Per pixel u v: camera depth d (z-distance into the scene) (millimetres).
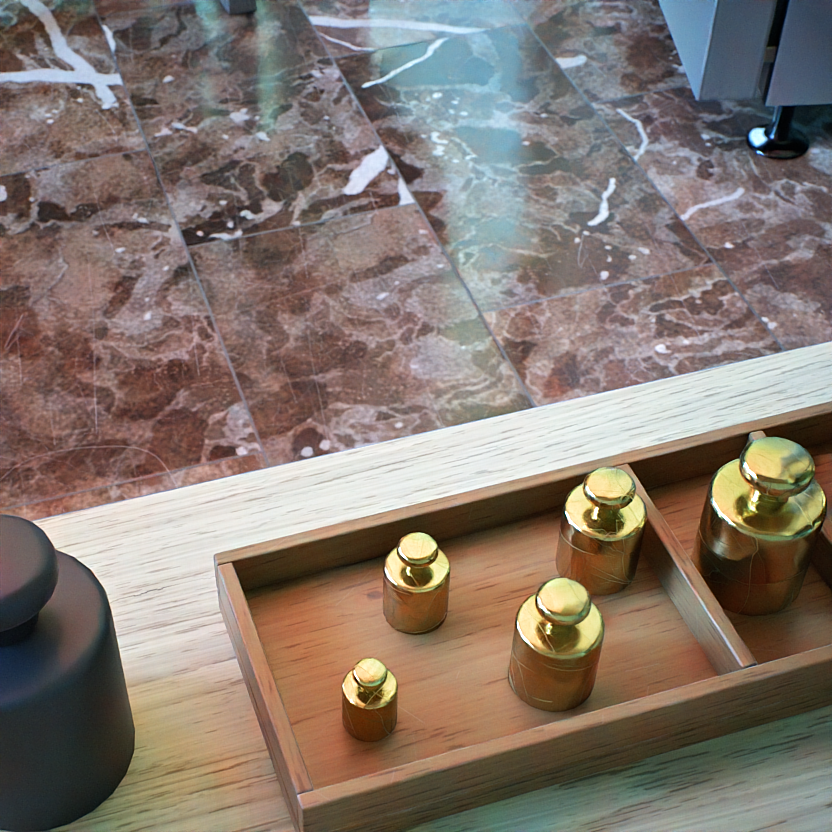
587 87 1335
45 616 446
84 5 1468
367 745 480
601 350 1084
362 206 1218
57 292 1151
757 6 1136
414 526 530
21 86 1365
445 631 512
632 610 516
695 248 1165
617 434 594
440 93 1335
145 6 1463
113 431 1039
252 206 1223
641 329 1099
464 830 471
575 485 541
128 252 1184
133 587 546
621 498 494
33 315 1132
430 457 588
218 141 1292
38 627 443
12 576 419
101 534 564
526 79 1348
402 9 1444
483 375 1069
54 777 455
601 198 1216
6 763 444
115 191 1243
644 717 466
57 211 1226
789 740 491
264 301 1135
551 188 1228
